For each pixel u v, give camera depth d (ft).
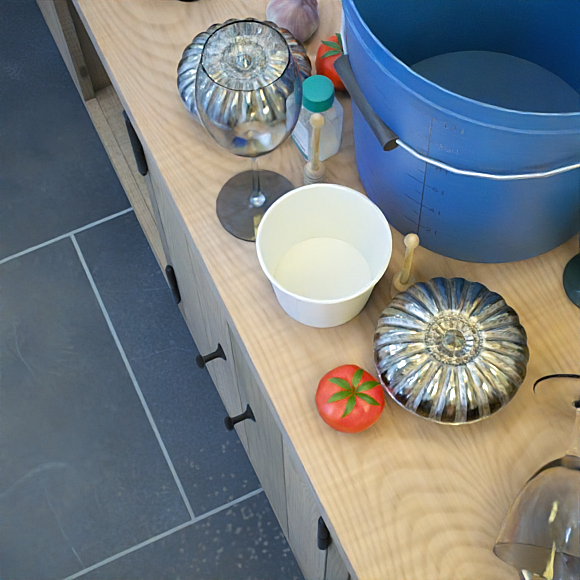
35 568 5.708
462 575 2.821
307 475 2.956
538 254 3.202
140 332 6.292
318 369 3.084
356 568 2.836
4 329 6.321
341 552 2.934
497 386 2.844
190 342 6.256
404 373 2.860
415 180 2.884
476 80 3.497
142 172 4.406
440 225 3.040
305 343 3.120
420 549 2.853
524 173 2.588
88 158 6.829
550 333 3.115
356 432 2.936
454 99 2.412
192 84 3.286
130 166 6.255
